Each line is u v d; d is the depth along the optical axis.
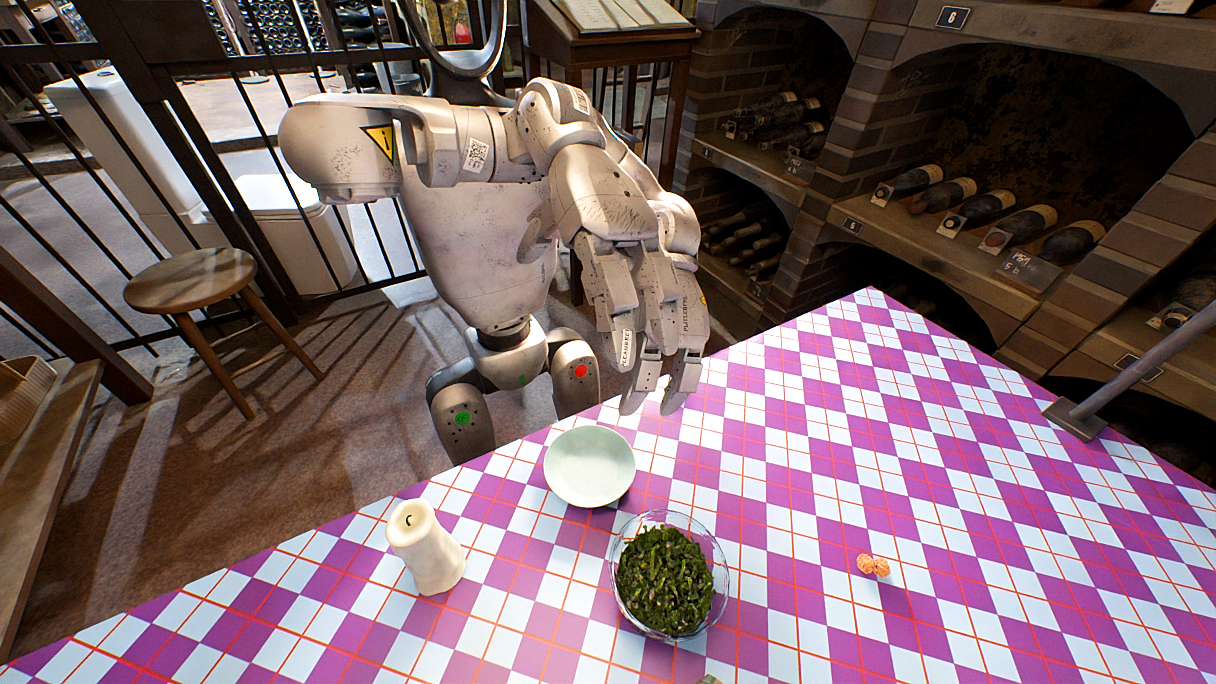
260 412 1.530
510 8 7.044
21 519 1.013
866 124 1.152
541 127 0.320
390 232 2.478
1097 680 0.410
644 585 0.419
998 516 0.527
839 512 0.524
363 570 0.459
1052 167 1.183
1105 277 0.859
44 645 1.020
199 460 1.385
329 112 0.283
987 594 0.462
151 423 1.482
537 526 0.500
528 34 1.516
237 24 4.279
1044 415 0.642
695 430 0.606
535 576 0.460
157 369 1.661
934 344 0.758
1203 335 0.893
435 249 0.537
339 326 1.877
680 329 0.440
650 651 0.415
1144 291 1.012
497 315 0.649
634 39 1.376
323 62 1.409
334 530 0.489
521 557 0.474
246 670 0.394
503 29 0.440
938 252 1.107
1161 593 0.469
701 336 0.454
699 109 1.641
